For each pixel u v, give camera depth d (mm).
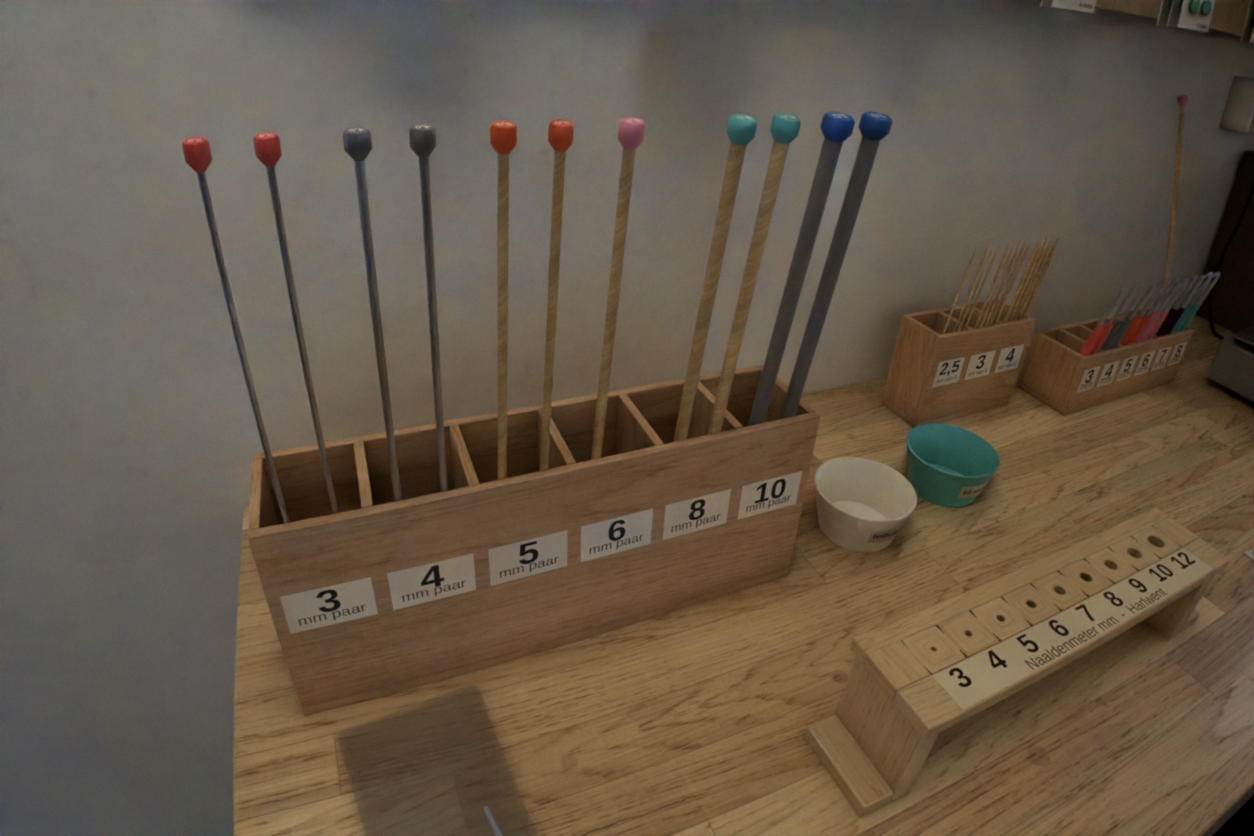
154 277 482
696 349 408
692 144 608
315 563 371
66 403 490
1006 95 729
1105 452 717
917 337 722
